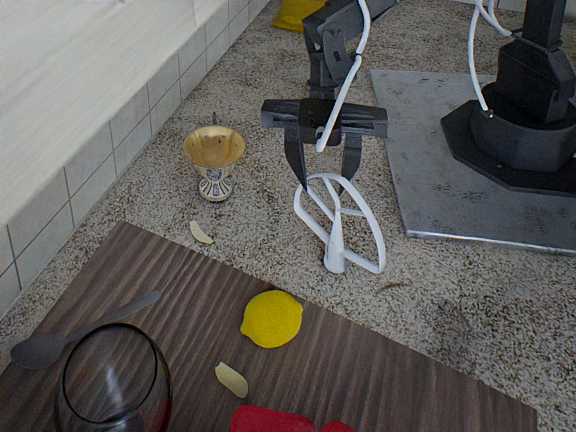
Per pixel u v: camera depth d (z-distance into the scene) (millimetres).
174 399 697
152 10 329
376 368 718
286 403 689
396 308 779
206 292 804
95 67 291
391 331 755
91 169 916
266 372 717
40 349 752
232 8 1296
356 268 828
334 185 956
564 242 847
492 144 966
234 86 1194
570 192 909
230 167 906
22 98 249
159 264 844
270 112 761
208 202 936
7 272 789
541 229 865
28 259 822
